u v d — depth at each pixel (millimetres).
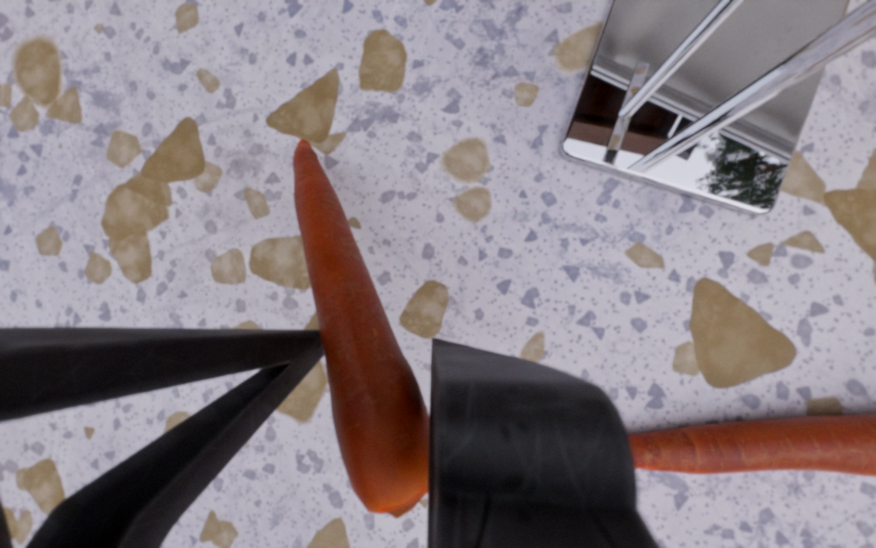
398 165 173
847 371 149
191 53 187
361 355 88
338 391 86
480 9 171
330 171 177
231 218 182
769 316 153
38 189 195
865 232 150
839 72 152
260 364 79
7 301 196
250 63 183
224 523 178
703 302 156
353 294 100
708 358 155
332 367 90
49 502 190
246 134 182
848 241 150
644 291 159
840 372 150
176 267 185
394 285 172
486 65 170
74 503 55
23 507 191
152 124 189
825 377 150
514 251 166
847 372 149
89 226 191
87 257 191
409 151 173
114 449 186
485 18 170
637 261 160
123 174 190
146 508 54
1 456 194
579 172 163
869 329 149
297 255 178
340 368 88
